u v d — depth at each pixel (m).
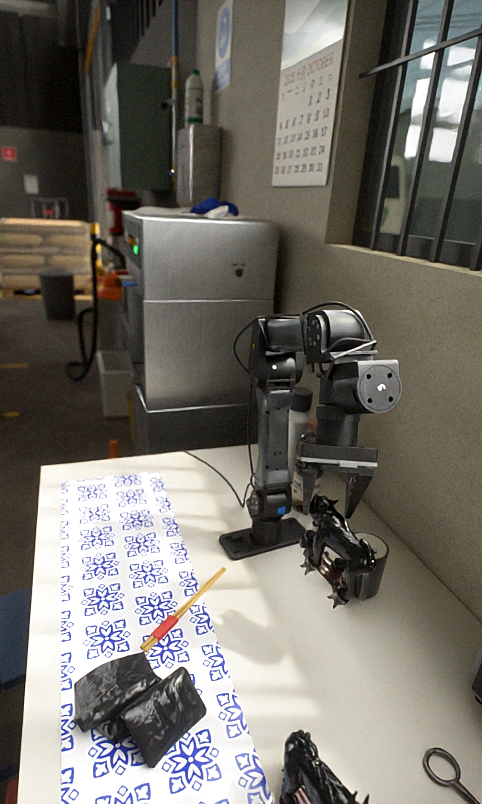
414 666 0.758
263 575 0.925
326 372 0.635
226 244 1.358
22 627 1.135
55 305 5.532
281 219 1.492
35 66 8.843
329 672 0.741
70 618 0.806
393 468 1.057
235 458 1.336
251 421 1.633
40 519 1.045
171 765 0.606
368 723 0.671
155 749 0.606
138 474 1.230
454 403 0.868
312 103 1.239
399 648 0.788
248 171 1.719
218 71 1.924
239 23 1.680
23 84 8.899
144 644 0.759
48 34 8.710
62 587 0.868
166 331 1.411
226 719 0.664
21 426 3.081
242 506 1.107
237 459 1.331
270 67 1.474
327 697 0.703
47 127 9.261
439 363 0.895
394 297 1.003
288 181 1.408
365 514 1.125
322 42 1.169
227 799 0.575
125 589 0.871
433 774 0.608
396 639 0.804
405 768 0.619
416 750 0.641
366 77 1.118
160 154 2.858
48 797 0.569
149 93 2.714
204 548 0.987
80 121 9.401
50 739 0.629
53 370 4.060
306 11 1.229
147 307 1.364
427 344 0.921
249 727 0.657
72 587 0.869
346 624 0.827
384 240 1.145
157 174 2.898
